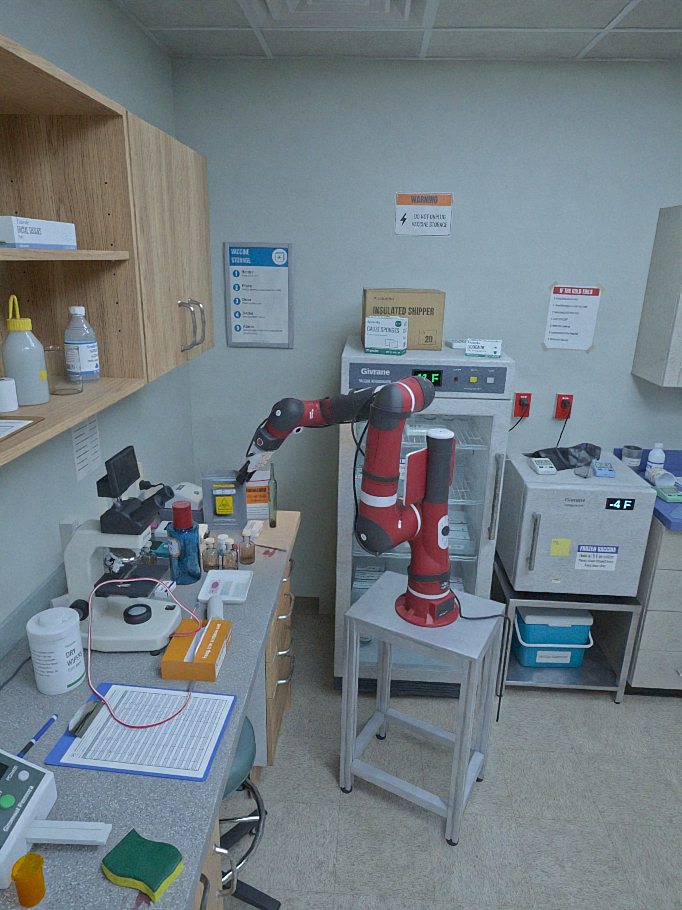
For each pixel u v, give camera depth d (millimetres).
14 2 1393
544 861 1914
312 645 2951
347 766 2097
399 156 2506
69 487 1739
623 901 1799
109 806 1044
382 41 2217
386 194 2554
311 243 2633
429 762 2280
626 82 2377
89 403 1187
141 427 2275
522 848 1954
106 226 1330
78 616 1318
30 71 963
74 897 896
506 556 2634
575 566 2426
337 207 2581
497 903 1786
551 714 2536
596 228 2548
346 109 2463
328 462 2945
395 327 2135
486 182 2518
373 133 2485
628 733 2443
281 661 2188
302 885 1824
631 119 2416
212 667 1342
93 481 1891
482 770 2173
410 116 2458
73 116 1265
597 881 1856
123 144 1276
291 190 2571
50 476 1632
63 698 1294
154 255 1469
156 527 2096
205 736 1196
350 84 2435
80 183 1305
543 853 1940
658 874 1881
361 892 1808
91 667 1392
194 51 2373
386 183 2541
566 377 2750
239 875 1850
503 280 2635
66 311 1394
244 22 2065
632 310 2643
